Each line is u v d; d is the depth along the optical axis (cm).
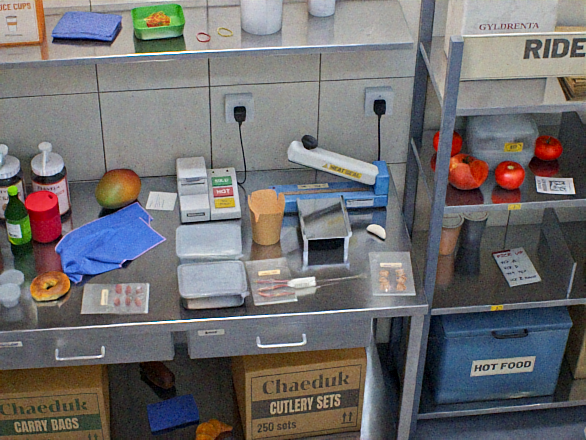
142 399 377.8
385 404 377.9
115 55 296.5
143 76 331.6
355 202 341.7
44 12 312.2
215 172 346.4
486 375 377.3
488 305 352.7
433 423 396.3
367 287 319.6
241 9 303.6
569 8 332.0
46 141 341.8
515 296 355.6
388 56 336.1
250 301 314.9
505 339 367.6
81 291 316.6
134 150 347.3
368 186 344.4
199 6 315.0
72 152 345.3
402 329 406.7
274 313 311.7
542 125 356.4
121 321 308.4
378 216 341.9
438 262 366.6
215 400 378.1
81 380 345.7
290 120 346.6
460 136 341.4
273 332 316.6
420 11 326.5
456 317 367.9
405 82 342.5
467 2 300.3
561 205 330.7
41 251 328.3
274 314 311.4
